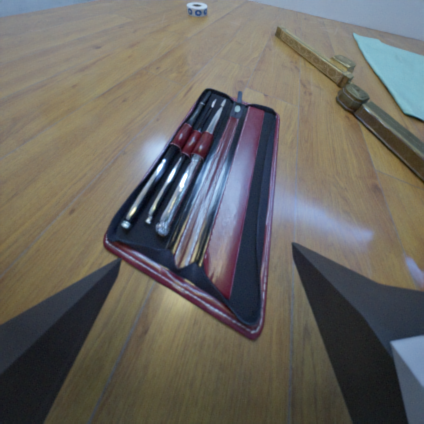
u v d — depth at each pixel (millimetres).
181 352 87
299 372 87
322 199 152
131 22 411
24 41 289
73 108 195
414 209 156
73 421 72
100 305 61
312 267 65
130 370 81
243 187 148
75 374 79
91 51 291
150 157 162
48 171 142
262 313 98
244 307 99
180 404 77
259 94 257
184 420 74
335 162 183
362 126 232
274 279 111
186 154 162
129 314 93
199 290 101
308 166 176
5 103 189
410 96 304
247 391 81
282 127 212
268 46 402
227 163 164
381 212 150
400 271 121
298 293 107
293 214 140
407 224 145
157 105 215
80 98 208
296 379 85
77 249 110
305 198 151
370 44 503
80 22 375
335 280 56
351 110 248
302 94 271
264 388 82
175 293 101
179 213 129
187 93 239
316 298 61
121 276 104
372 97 290
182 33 398
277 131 203
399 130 199
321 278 59
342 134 216
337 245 128
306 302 105
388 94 304
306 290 68
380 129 211
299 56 381
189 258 111
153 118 198
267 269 112
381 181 173
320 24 615
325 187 161
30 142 159
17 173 138
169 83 251
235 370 85
